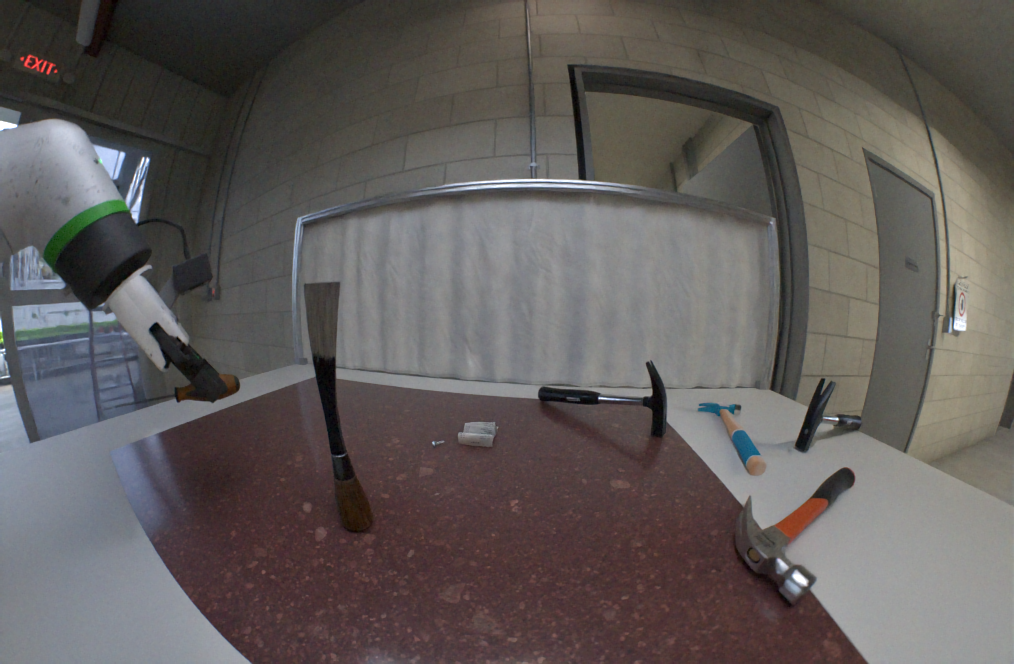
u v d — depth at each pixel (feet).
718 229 2.271
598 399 1.879
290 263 3.942
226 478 0.798
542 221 2.608
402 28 2.884
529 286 2.713
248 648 0.212
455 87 2.955
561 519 0.915
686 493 0.950
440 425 1.780
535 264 2.665
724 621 0.326
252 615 0.301
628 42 2.266
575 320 2.724
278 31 2.793
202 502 0.593
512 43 2.645
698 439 1.441
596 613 0.481
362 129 3.338
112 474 0.397
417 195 2.641
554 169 2.915
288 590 0.431
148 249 0.405
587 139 2.748
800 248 2.238
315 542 0.656
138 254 0.361
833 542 0.356
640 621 0.422
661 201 2.386
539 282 2.686
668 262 2.482
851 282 1.971
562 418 1.934
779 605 0.283
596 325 2.678
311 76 3.417
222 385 0.721
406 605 0.505
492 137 2.994
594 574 0.628
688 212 2.309
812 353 2.363
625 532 0.798
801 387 2.467
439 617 0.481
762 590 0.358
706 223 2.320
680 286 2.462
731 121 4.046
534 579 0.632
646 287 2.530
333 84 3.335
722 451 1.241
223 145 4.351
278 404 1.799
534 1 2.361
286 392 2.098
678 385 2.578
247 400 1.754
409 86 3.078
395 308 3.007
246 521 0.620
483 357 2.910
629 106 5.734
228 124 4.255
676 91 2.439
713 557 0.564
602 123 6.954
